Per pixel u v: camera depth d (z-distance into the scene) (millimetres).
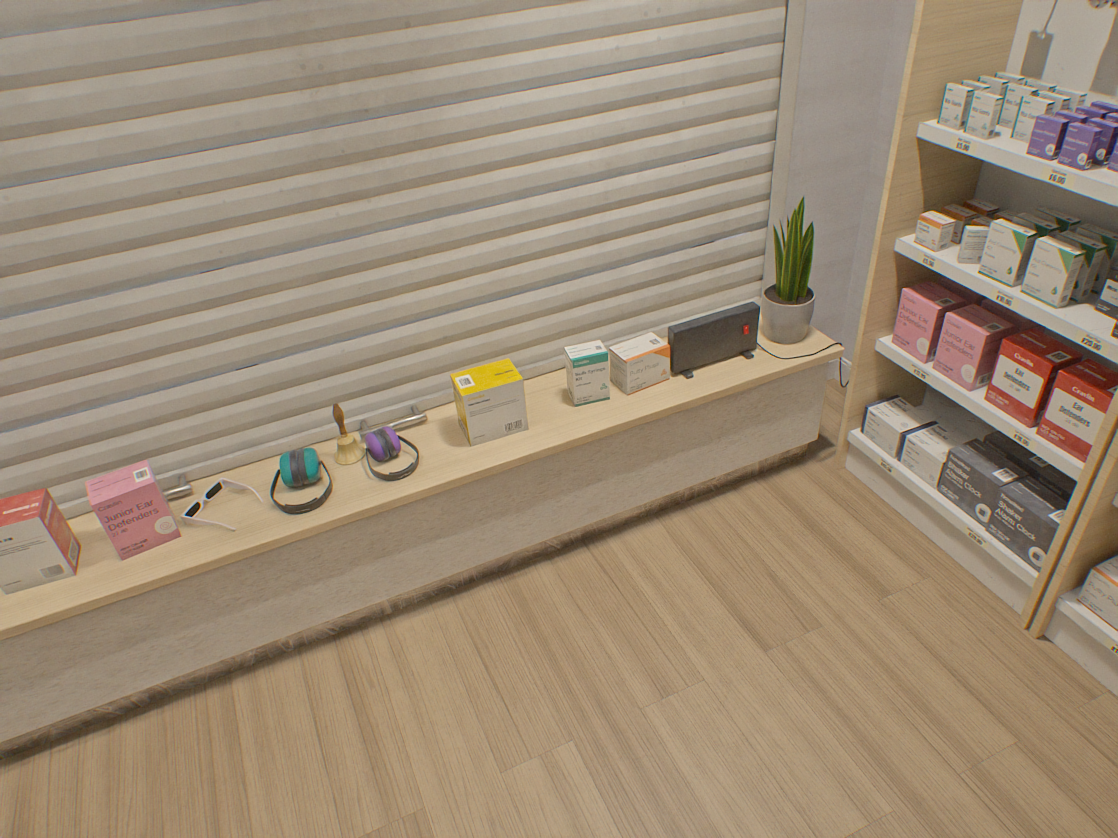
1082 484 1748
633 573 2267
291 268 1859
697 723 1882
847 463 2551
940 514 2209
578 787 1776
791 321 2280
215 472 2026
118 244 1691
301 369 1994
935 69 1868
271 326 1919
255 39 1604
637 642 2077
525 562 2328
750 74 2103
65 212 1619
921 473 2275
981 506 2103
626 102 2001
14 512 1686
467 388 1984
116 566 1792
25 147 1542
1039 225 1827
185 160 1662
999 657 1970
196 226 1735
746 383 2214
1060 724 1820
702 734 1858
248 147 1699
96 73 1529
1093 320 1731
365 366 2071
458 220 1972
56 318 1707
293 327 1941
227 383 1934
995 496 2048
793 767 1780
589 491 2225
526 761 1833
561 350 2300
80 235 1650
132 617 1819
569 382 2161
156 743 1934
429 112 1817
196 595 1860
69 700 1868
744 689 1946
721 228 2319
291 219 1814
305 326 1951
